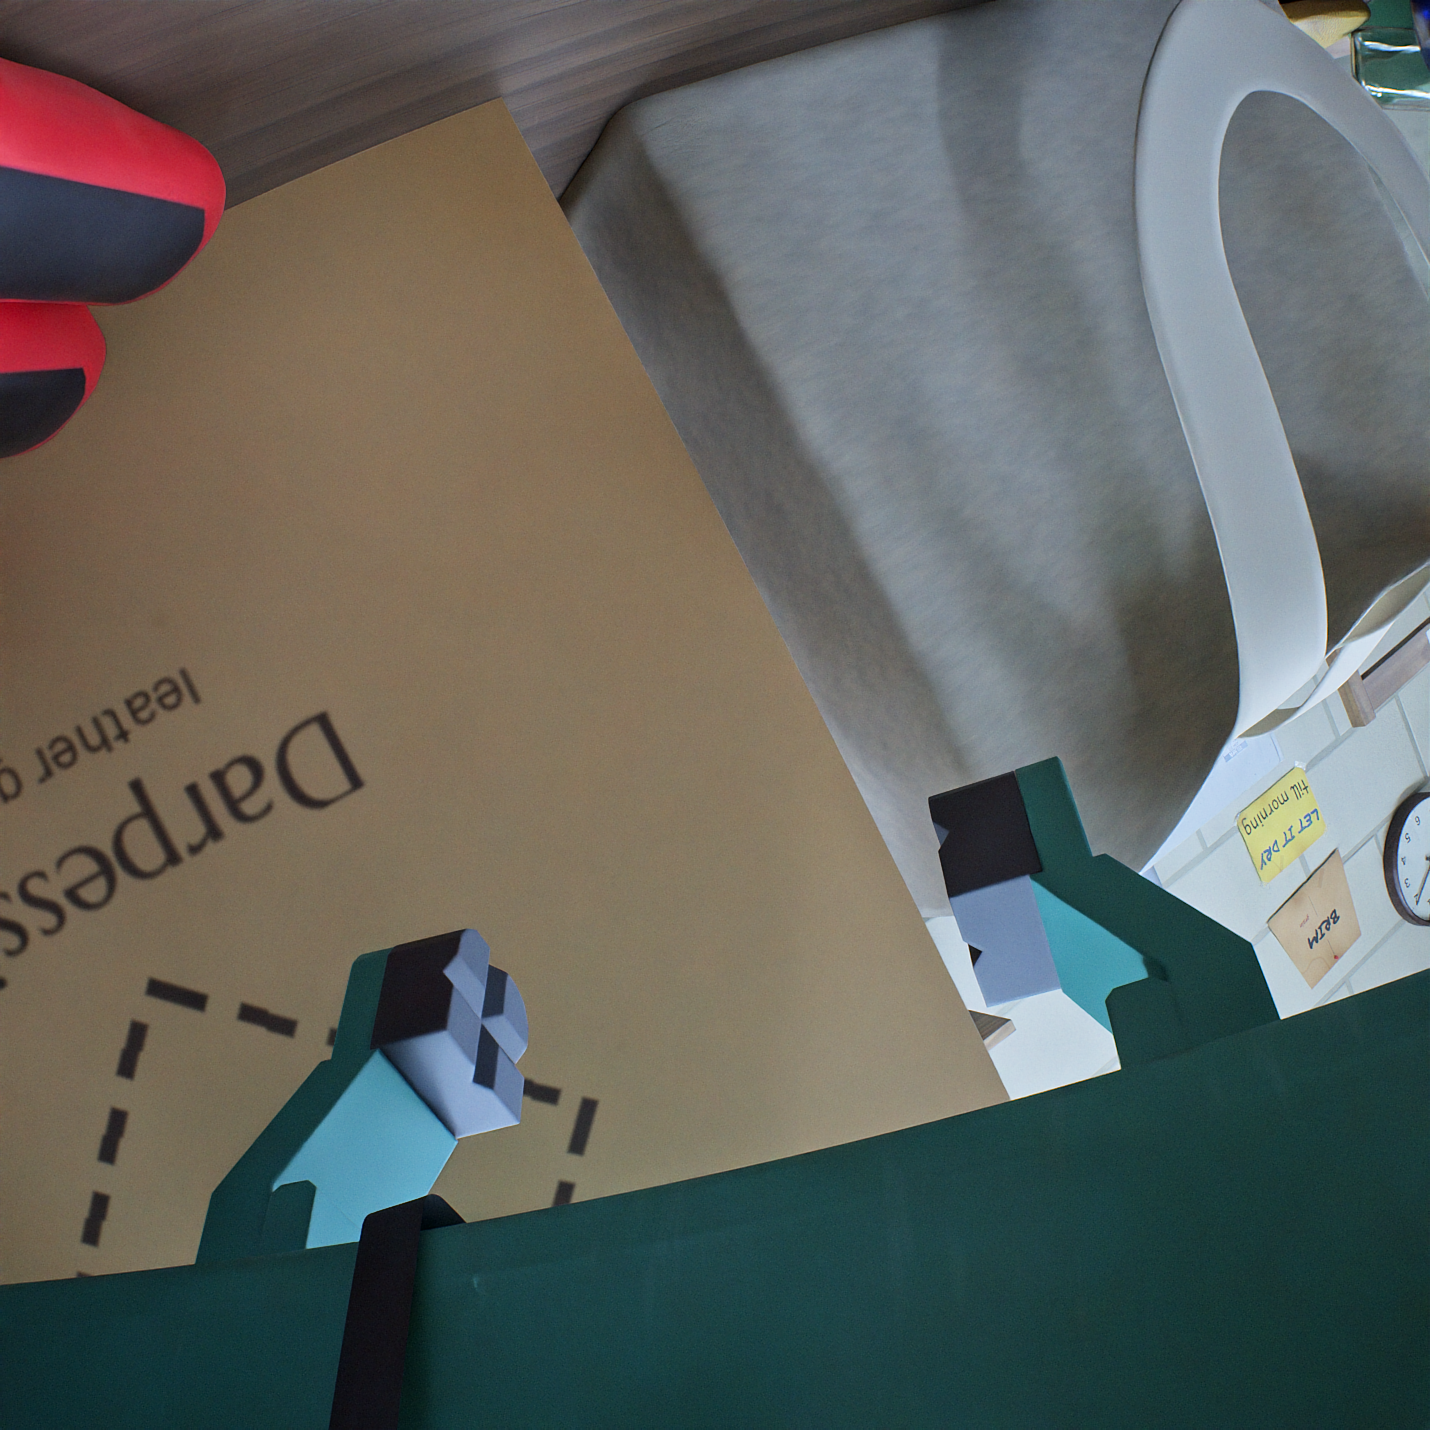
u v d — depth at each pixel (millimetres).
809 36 301
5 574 221
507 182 251
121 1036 224
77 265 157
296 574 237
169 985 227
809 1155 102
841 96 314
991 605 323
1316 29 475
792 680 265
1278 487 279
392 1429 87
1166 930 114
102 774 225
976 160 333
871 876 268
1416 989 91
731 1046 258
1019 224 341
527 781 248
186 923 228
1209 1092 92
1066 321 349
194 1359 103
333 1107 135
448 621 245
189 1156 226
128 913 225
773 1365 88
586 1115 249
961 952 2315
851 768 370
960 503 320
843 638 331
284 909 234
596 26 239
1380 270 385
